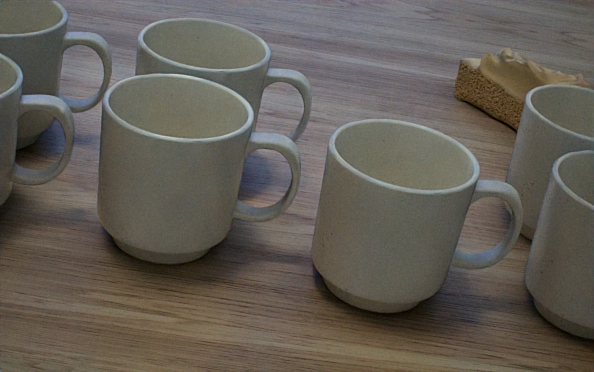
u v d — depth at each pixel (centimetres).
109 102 60.5
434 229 57.8
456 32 102.3
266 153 75.6
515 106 84.7
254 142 60.6
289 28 96.4
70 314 56.9
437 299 63.5
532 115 67.7
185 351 55.8
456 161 62.0
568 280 60.2
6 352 53.4
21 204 65.2
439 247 58.8
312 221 68.8
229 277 62.1
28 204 65.3
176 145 57.1
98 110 77.2
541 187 68.1
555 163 61.6
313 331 59.0
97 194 62.4
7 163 61.1
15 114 60.2
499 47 100.8
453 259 62.1
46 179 62.5
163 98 64.2
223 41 72.3
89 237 63.3
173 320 57.9
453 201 57.4
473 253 63.1
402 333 60.1
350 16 101.4
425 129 62.9
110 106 61.0
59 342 54.8
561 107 72.7
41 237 62.5
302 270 63.9
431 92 89.2
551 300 61.4
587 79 97.5
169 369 54.4
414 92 88.7
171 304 59.0
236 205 63.0
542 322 63.1
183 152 57.3
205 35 72.3
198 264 62.7
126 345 55.4
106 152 59.5
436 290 61.2
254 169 73.4
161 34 70.9
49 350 54.1
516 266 68.0
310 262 64.8
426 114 85.4
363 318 60.7
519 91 84.2
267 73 68.8
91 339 55.4
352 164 63.4
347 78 88.9
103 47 69.1
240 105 62.4
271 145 60.6
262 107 81.8
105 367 53.7
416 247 58.1
